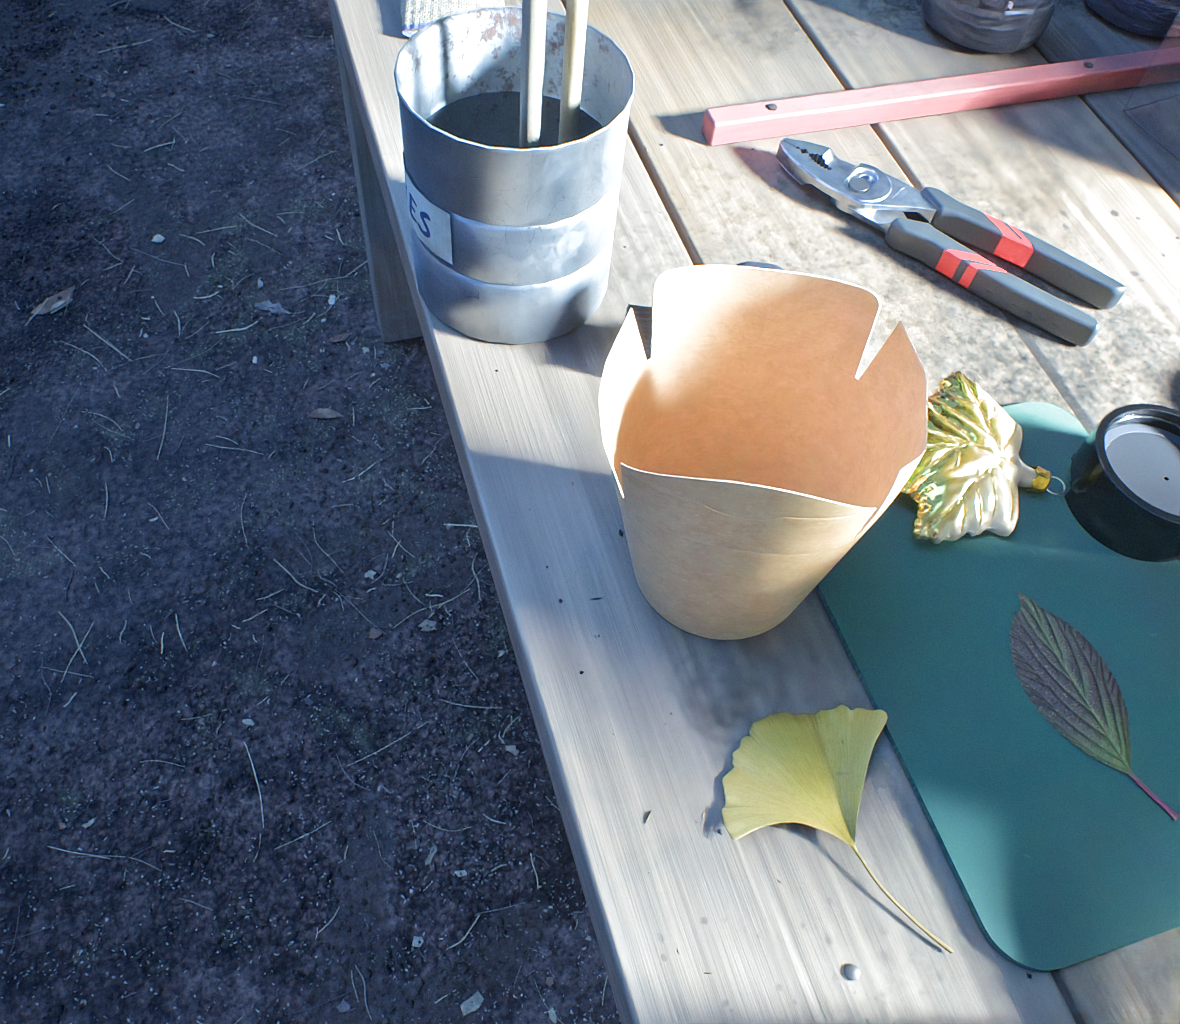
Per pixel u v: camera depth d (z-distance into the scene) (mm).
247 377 1477
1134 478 433
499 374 473
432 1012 1034
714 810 366
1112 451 440
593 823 360
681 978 334
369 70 596
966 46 643
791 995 334
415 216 446
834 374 367
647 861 354
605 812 363
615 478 324
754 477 429
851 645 402
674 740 380
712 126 568
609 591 413
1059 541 437
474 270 444
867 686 393
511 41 453
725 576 344
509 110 483
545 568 417
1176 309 531
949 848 360
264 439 1415
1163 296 536
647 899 347
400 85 408
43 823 1108
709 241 535
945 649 404
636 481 308
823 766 374
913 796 375
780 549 319
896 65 638
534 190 405
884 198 543
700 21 649
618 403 354
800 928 346
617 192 450
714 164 570
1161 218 572
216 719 1187
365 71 595
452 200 416
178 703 1194
